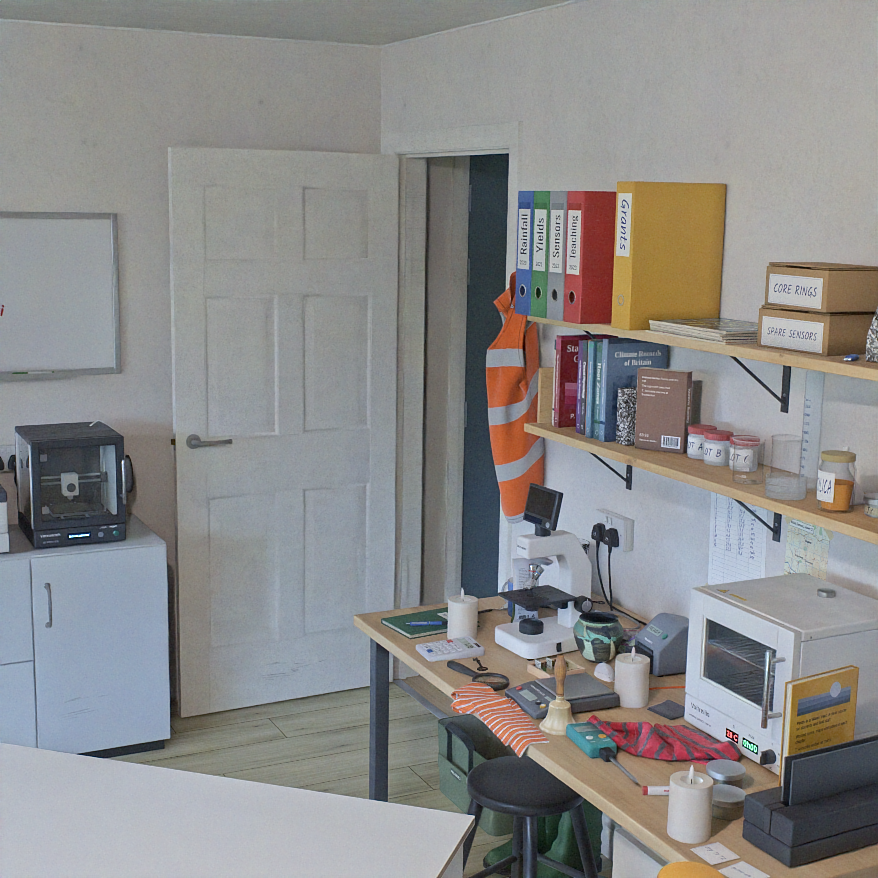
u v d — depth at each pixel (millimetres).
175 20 4244
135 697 4349
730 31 3101
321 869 2131
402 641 3307
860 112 2748
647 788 2464
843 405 2845
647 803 2437
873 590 2799
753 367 3102
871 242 2743
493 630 3404
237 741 4546
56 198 4444
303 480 4796
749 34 3042
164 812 2319
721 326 2920
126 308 4607
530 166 3958
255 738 4574
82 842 2207
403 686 5078
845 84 2781
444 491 5280
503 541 4221
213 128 4637
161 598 4333
